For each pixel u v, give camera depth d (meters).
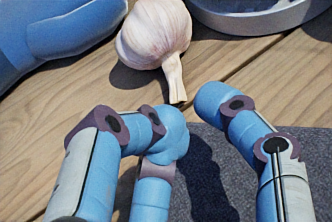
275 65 0.259
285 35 0.273
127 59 0.266
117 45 0.267
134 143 0.155
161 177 0.183
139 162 0.186
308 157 0.217
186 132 0.189
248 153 0.160
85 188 0.112
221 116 0.180
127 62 0.268
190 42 0.295
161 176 0.183
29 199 0.278
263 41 0.271
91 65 0.322
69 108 0.307
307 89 0.242
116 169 0.129
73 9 0.317
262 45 0.271
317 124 0.229
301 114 0.236
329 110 0.230
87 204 0.108
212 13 0.273
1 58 0.321
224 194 0.224
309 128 0.226
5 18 0.334
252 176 0.223
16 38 0.319
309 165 0.215
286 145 0.149
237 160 0.231
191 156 0.243
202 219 0.221
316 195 0.206
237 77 0.265
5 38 0.322
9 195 0.286
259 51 0.271
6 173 0.297
